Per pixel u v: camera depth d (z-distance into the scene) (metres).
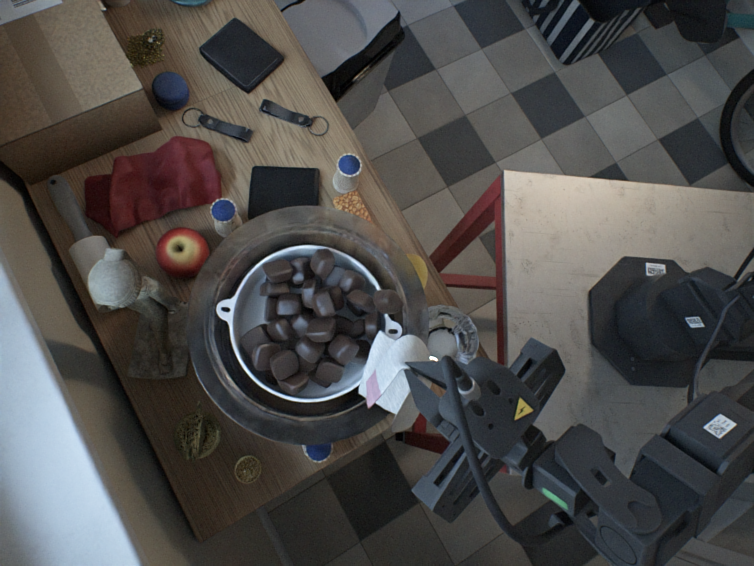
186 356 0.778
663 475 0.350
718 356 0.864
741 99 1.873
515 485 1.650
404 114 1.901
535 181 0.908
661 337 0.781
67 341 0.708
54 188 0.812
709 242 0.921
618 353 0.845
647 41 2.102
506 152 1.914
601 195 0.917
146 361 0.770
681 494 0.338
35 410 0.512
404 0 2.012
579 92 2.010
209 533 0.761
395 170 1.847
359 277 0.662
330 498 1.578
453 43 1.994
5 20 0.776
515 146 1.924
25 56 0.766
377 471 1.612
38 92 0.756
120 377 0.795
